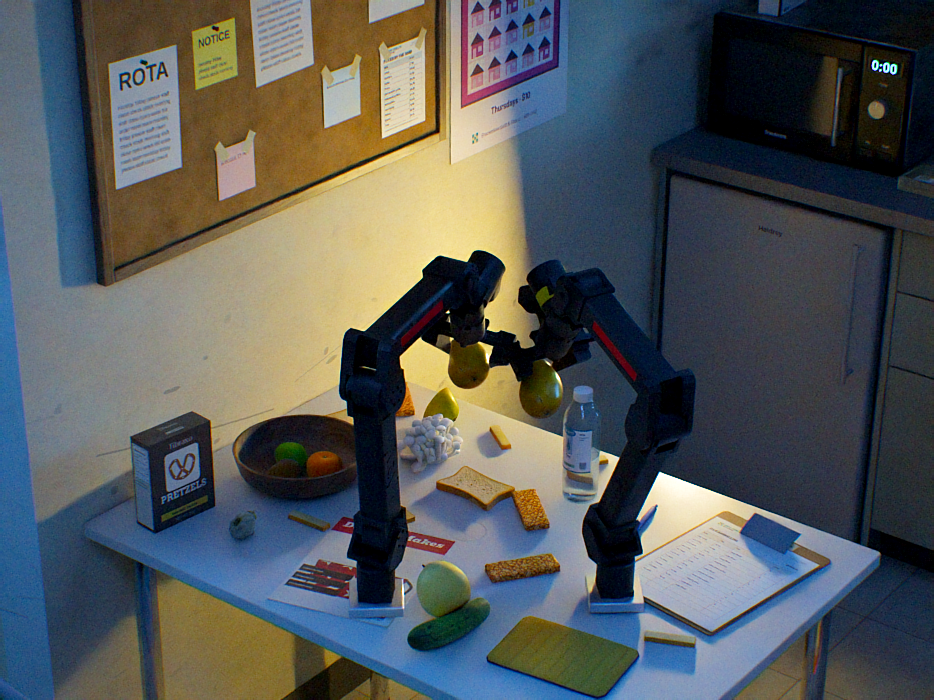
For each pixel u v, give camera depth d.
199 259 3.480
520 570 3.272
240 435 3.559
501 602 3.213
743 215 4.539
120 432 3.442
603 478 3.574
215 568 3.298
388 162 3.794
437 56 3.835
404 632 3.135
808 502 4.715
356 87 3.666
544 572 3.282
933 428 4.449
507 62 4.055
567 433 3.440
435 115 3.886
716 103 4.644
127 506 3.475
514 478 3.571
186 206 3.393
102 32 3.132
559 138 4.293
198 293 3.503
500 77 4.050
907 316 4.387
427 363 4.129
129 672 3.642
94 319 3.315
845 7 4.603
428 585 3.098
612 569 3.160
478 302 3.202
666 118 4.635
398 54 3.738
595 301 3.034
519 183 4.218
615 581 3.169
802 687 3.457
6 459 3.328
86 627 3.514
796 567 3.306
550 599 3.222
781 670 4.319
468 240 4.124
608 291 3.050
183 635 3.736
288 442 3.573
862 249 4.363
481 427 3.742
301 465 3.570
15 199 3.106
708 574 3.284
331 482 3.448
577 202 4.424
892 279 4.377
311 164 3.626
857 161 4.470
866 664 4.342
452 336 3.293
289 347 3.748
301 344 3.775
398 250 3.939
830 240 4.421
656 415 2.936
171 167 3.337
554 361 3.208
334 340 3.854
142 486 3.372
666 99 4.611
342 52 3.609
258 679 3.965
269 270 3.639
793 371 4.607
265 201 3.553
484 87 4.015
